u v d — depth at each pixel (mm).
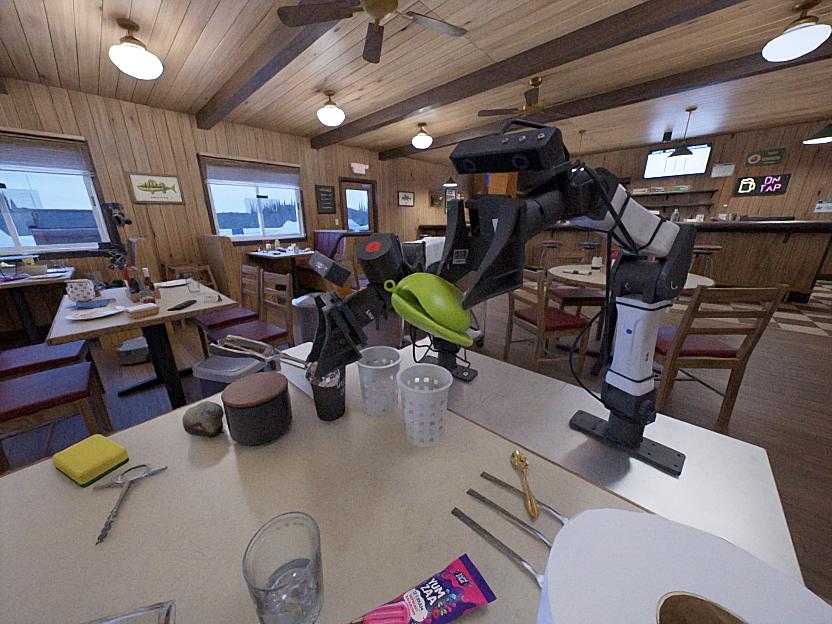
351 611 342
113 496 495
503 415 737
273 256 4111
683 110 4270
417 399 552
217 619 338
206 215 4346
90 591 366
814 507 1218
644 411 572
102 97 3397
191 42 2431
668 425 689
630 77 3217
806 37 2093
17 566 395
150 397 2109
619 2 2085
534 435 667
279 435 609
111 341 2998
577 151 6781
